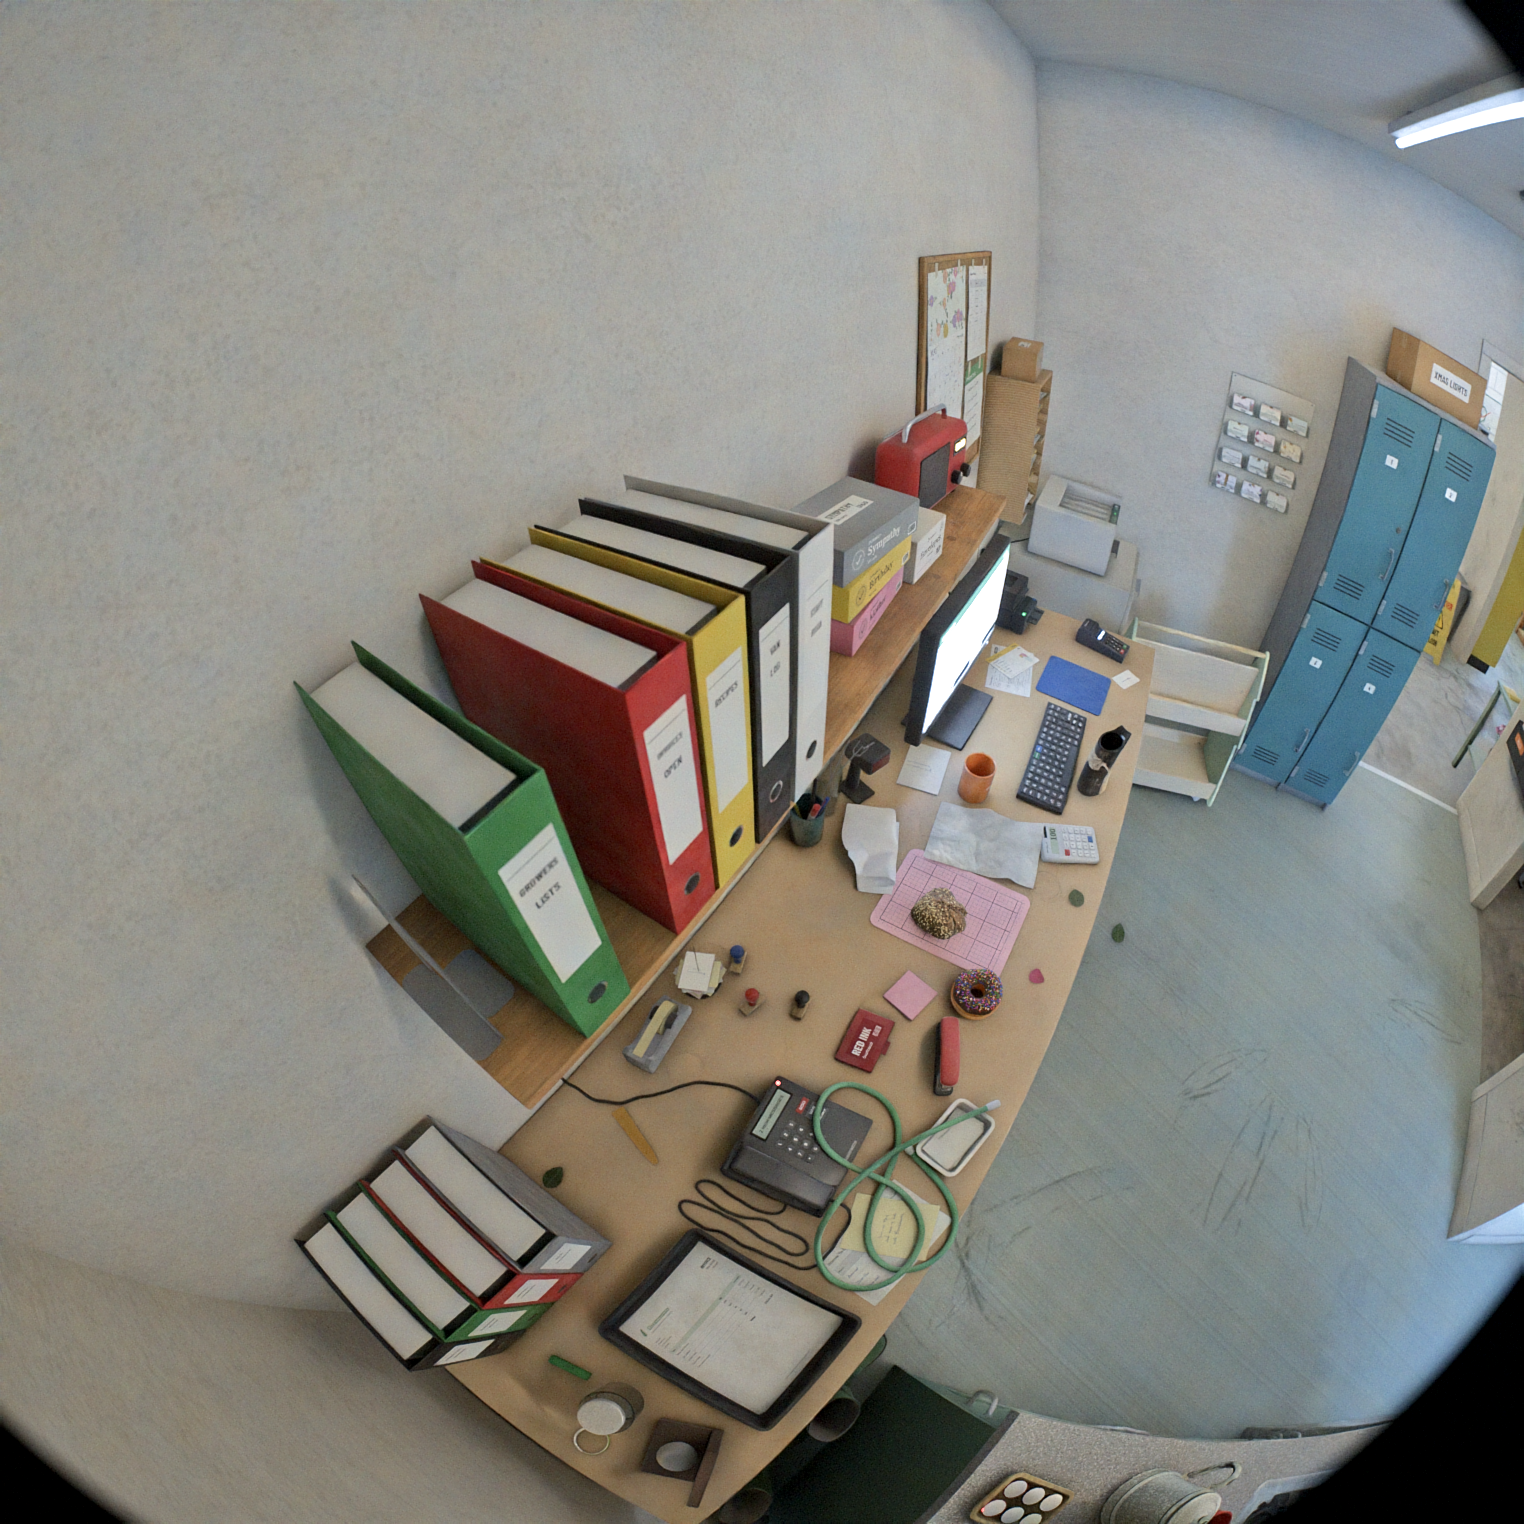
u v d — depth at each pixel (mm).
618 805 494
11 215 146
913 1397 686
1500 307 637
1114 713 1619
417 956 579
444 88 342
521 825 354
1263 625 2188
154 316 268
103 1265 286
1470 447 896
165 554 337
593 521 604
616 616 460
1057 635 1902
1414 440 1080
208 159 241
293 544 420
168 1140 397
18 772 269
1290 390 1620
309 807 498
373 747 395
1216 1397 463
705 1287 731
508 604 508
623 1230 824
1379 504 1293
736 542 529
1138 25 837
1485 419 2365
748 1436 500
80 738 310
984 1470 311
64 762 301
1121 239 1763
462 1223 592
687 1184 888
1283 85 744
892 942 1219
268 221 300
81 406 250
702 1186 883
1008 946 1164
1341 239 1109
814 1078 1023
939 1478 348
